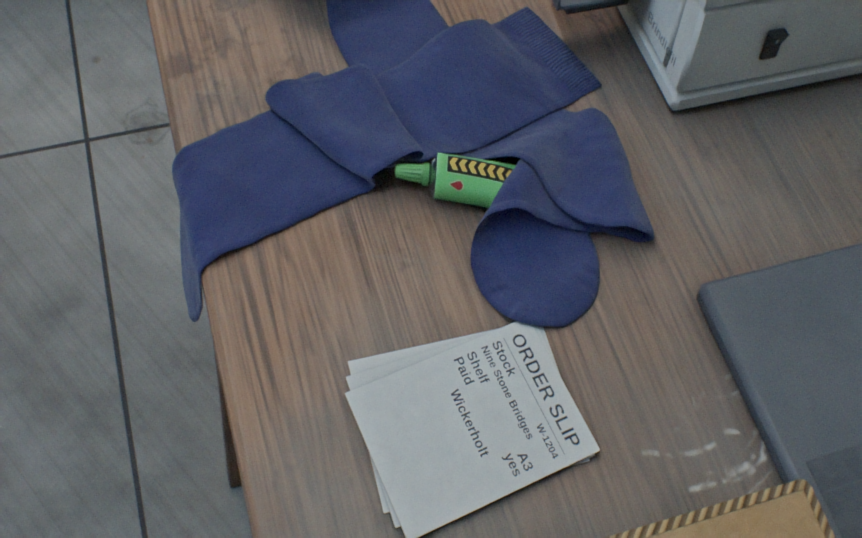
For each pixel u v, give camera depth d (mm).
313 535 570
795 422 616
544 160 696
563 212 691
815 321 657
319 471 590
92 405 1452
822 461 604
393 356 634
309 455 595
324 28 777
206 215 672
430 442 603
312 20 780
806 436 612
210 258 655
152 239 1609
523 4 811
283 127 718
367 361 630
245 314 640
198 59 748
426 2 799
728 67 741
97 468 1404
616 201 689
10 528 1348
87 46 1809
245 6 781
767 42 731
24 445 1411
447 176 682
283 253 666
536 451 605
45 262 1568
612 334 657
